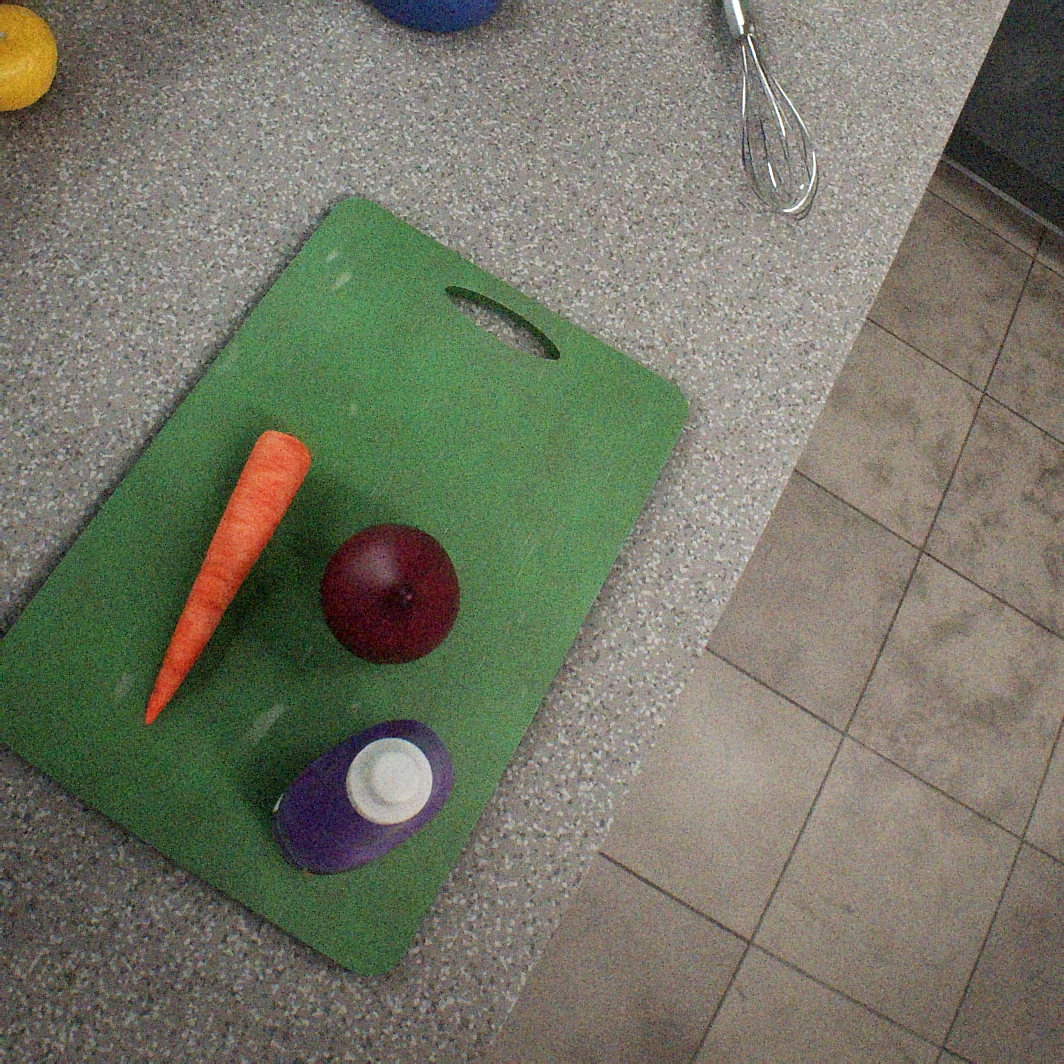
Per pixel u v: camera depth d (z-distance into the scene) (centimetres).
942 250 205.4
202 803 58.7
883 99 96.0
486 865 61.3
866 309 85.3
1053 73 182.8
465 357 75.1
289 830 47.5
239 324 73.9
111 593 63.0
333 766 46.7
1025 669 169.5
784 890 146.4
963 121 198.8
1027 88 187.4
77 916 55.3
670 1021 135.2
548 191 84.1
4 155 75.7
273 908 56.9
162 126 79.6
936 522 178.7
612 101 89.4
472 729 63.9
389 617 60.5
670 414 76.4
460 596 67.5
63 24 81.7
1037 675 169.4
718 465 76.5
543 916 60.6
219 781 59.5
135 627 62.4
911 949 145.5
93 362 70.4
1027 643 171.7
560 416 74.6
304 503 68.1
